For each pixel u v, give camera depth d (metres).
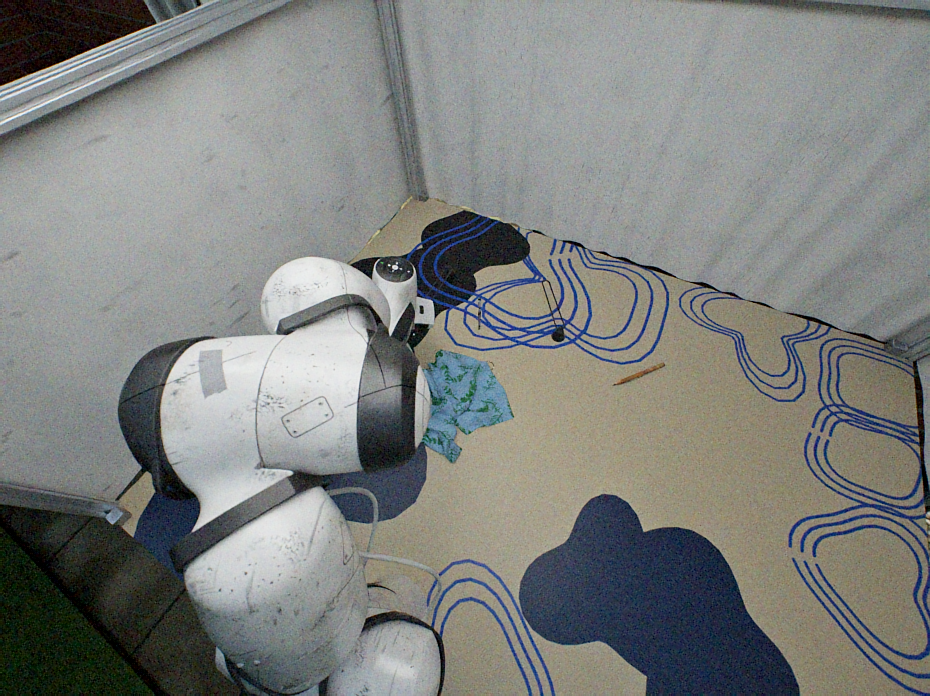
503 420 0.892
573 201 1.095
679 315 1.036
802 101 0.696
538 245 1.214
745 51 0.685
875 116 0.668
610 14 0.738
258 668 0.249
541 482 0.813
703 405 0.891
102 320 0.681
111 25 1.610
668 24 0.707
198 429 0.233
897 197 0.732
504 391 0.929
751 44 0.675
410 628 0.400
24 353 0.602
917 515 0.746
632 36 0.750
